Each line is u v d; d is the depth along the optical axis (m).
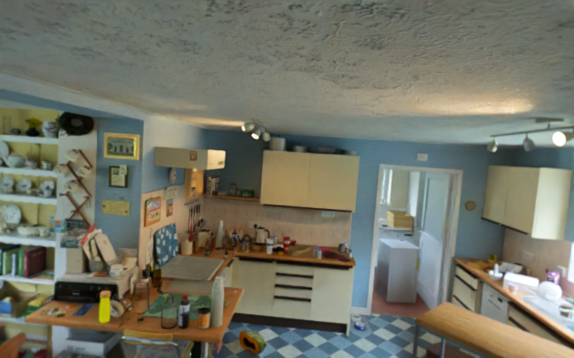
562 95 1.180
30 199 3.039
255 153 4.424
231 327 3.890
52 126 3.083
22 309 3.109
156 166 3.037
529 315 2.876
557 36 0.676
